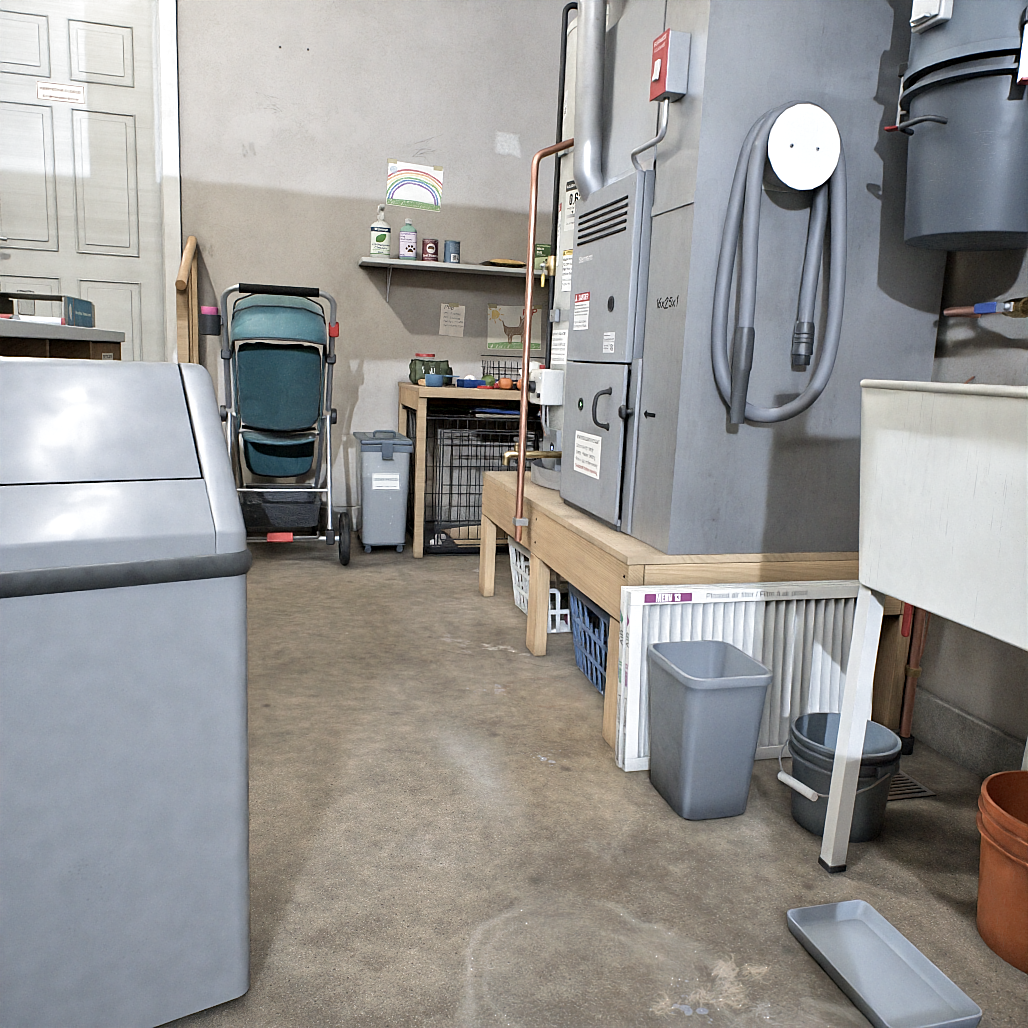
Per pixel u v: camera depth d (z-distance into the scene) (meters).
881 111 1.867
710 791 1.679
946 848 1.632
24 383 1.027
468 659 2.536
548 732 2.062
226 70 3.800
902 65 1.753
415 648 2.611
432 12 3.980
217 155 3.851
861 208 1.896
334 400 4.176
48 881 0.999
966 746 1.970
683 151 1.841
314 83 3.902
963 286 1.999
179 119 3.786
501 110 4.139
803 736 1.659
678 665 1.830
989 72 1.519
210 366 4.001
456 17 4.011
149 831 1.053
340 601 3.067
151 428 1.070
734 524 1.954
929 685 2.108
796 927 1.340
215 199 3.881
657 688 1.765
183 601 1.028
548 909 1.396
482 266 4.050
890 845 1.633
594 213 2.270
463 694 2.271
